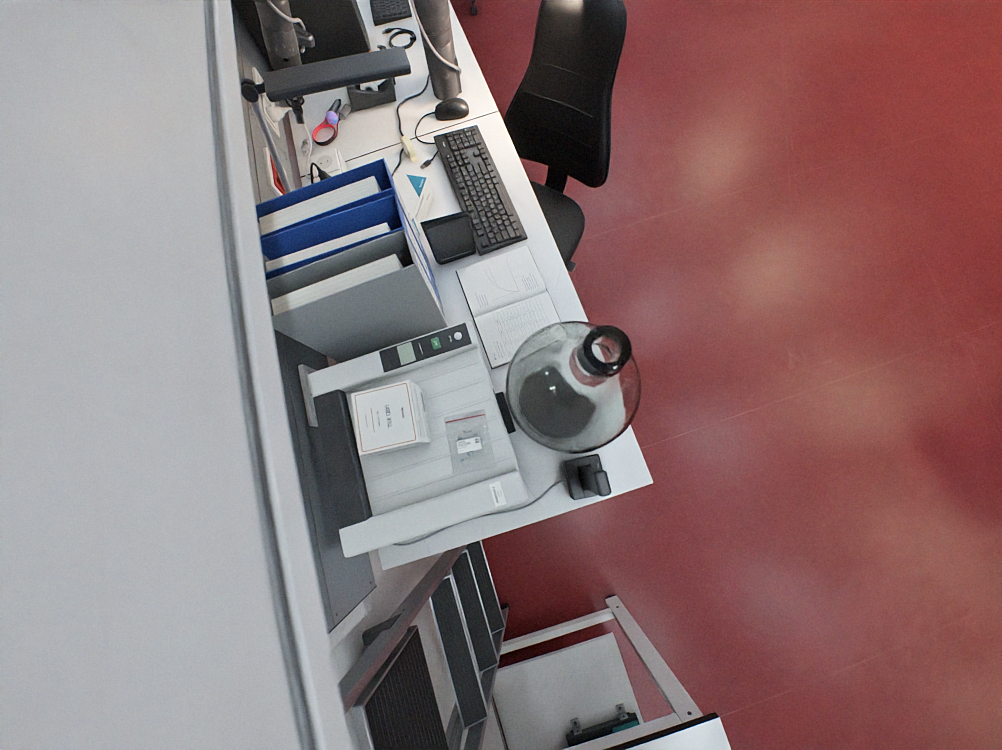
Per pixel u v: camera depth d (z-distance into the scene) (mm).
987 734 1232
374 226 551
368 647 589
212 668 106
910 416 1526
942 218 1722
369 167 572
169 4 189
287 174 895
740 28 2105
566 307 820
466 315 835
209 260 166
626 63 2101
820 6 2107
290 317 534
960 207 1728
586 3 743
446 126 968
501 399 731
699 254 1781
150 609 95
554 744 1170
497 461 578
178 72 182
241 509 140
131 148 136
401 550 730
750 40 2077
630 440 743
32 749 63
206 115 198
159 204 144
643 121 1992
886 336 1614
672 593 1454
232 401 154
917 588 1374
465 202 874
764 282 1721
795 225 1776
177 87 178
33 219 94
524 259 846
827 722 1300
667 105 2005
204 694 101
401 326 699
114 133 130
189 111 183
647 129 1977
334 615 529
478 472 578
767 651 1376
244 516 140
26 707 64
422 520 544
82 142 115
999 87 1879
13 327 83
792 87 1974
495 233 853
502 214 866
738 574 1449
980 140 1808
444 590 916
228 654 113
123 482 99
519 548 1543
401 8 1080
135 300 120
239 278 182
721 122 1952
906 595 1373
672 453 1579
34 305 89
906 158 1816
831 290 1685
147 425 112
